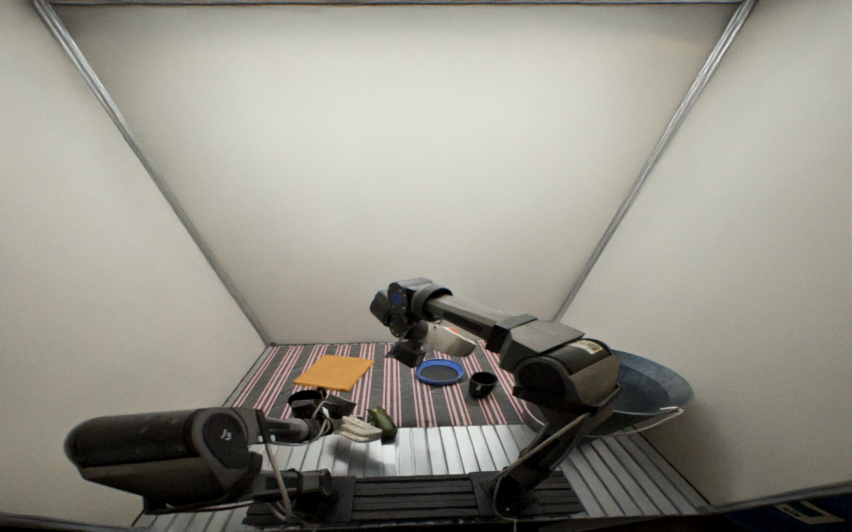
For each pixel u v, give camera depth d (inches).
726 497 20.90
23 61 16.31
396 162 24.64
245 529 21.23
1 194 15.10
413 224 29.25
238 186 25.79
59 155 17.84
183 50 18.91
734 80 19.07
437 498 21.18
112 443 6.24
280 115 21.81
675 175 23.38
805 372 16.46
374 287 35.82
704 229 21.41
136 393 22.13
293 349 43.25
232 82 20.24
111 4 17.28
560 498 21.07
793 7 16.15
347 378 35.83
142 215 23.50
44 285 16.72
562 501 20.87
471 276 34.91
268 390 34.74
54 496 16.66
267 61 19.45
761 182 17.96
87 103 19.66
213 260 31.33
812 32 15.49
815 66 15.44
